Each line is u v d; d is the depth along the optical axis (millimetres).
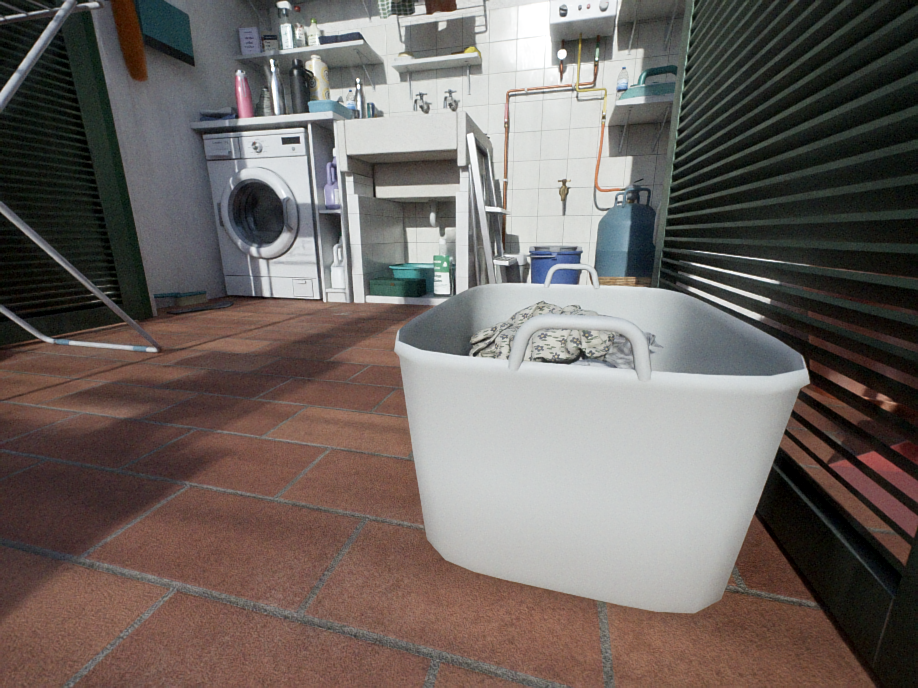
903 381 790
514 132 2238
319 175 2006
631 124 2088
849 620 351
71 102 1400
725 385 293
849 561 353
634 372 306
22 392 920
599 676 329
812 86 461
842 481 369
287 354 1201
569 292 823
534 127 2206
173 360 1146
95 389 935
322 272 2090
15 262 1274
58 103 1358
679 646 353
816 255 439
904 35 343
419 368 368
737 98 659
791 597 401
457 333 687
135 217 1662
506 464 363
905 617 299
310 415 797
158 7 1793
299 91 1949
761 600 397
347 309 1915
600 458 337
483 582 415
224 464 629
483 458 368
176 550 460
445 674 330
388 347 1272
